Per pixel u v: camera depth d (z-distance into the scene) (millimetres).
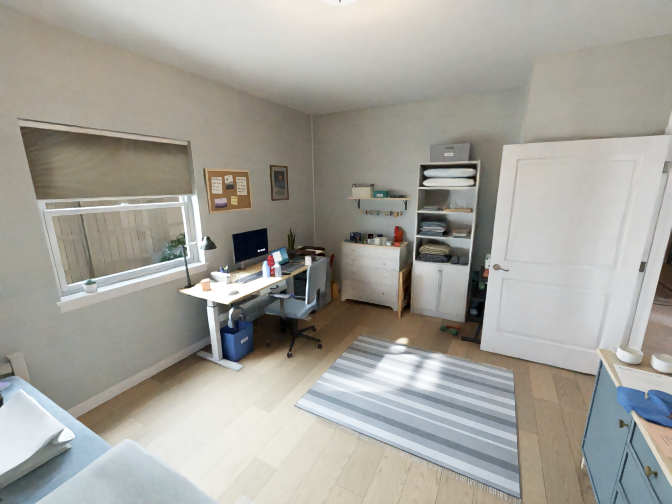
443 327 3520
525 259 2766
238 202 3465
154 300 2724
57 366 2151
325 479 1782
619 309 2507
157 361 2810
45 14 1831
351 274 4319
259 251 3525
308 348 3202
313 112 4405
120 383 2533
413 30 2064
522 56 2508
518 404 2368
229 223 3393
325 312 4095
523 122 3134
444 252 3730
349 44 2263
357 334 3490
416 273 3889
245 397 2474
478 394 2475
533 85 2562
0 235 1837
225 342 2944
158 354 2811
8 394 1672
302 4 1753
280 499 1671
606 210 2416
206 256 3168
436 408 2326
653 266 2381
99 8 1774
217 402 2420
